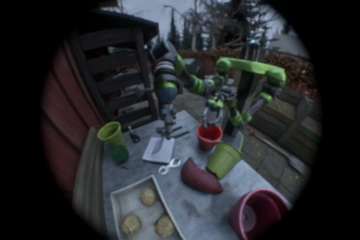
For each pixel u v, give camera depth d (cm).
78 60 31.9
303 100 99.2
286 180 73.6
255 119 154.2
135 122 83.4
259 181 25.3
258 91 164.6
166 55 20.2
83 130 30.8
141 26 43.0
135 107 83.6
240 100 86.7
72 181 15.6
